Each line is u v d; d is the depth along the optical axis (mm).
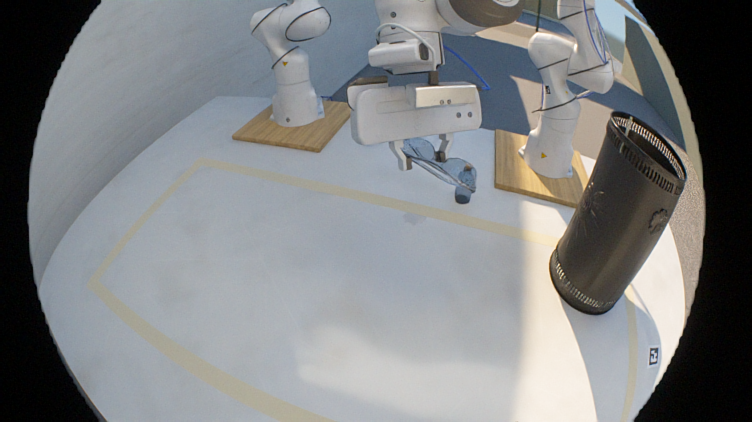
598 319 500
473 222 713
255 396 425
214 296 562
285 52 871
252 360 472
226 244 662
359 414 413
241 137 978
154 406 373
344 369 470
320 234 687
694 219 1784
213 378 439
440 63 403
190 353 467
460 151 934
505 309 543
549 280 584
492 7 301
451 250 653
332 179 828
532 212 737
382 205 755
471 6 311
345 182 819
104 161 981
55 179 703
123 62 915
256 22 808
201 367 451
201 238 673
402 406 422
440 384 446
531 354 469
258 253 646
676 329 399
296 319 536
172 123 1343
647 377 350
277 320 533
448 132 462
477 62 4325
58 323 420
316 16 774
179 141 1016
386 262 632
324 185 810
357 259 638
